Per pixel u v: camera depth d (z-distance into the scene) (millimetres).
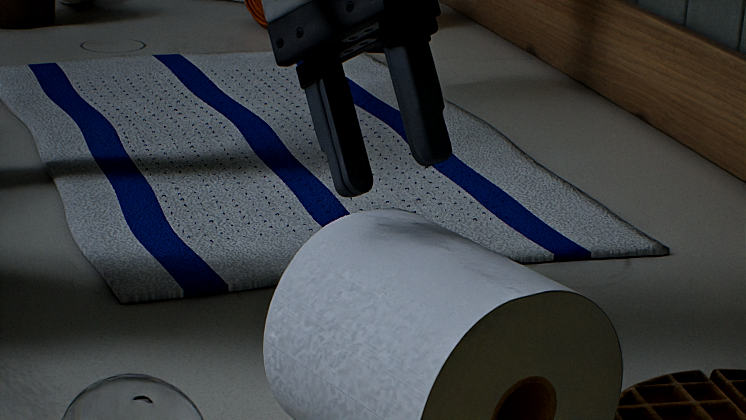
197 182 1017
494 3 1535
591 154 1159
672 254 964
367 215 657
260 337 798
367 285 613
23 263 873
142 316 813
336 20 634
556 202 1026
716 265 952
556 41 1406
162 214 951
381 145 1125
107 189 988
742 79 1107
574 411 627
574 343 610
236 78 1285
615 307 873
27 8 1433
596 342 619
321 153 1096
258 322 816
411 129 631
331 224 651
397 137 1148
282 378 651
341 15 632
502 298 579
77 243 900
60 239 912
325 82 659
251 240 918
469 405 587
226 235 924
